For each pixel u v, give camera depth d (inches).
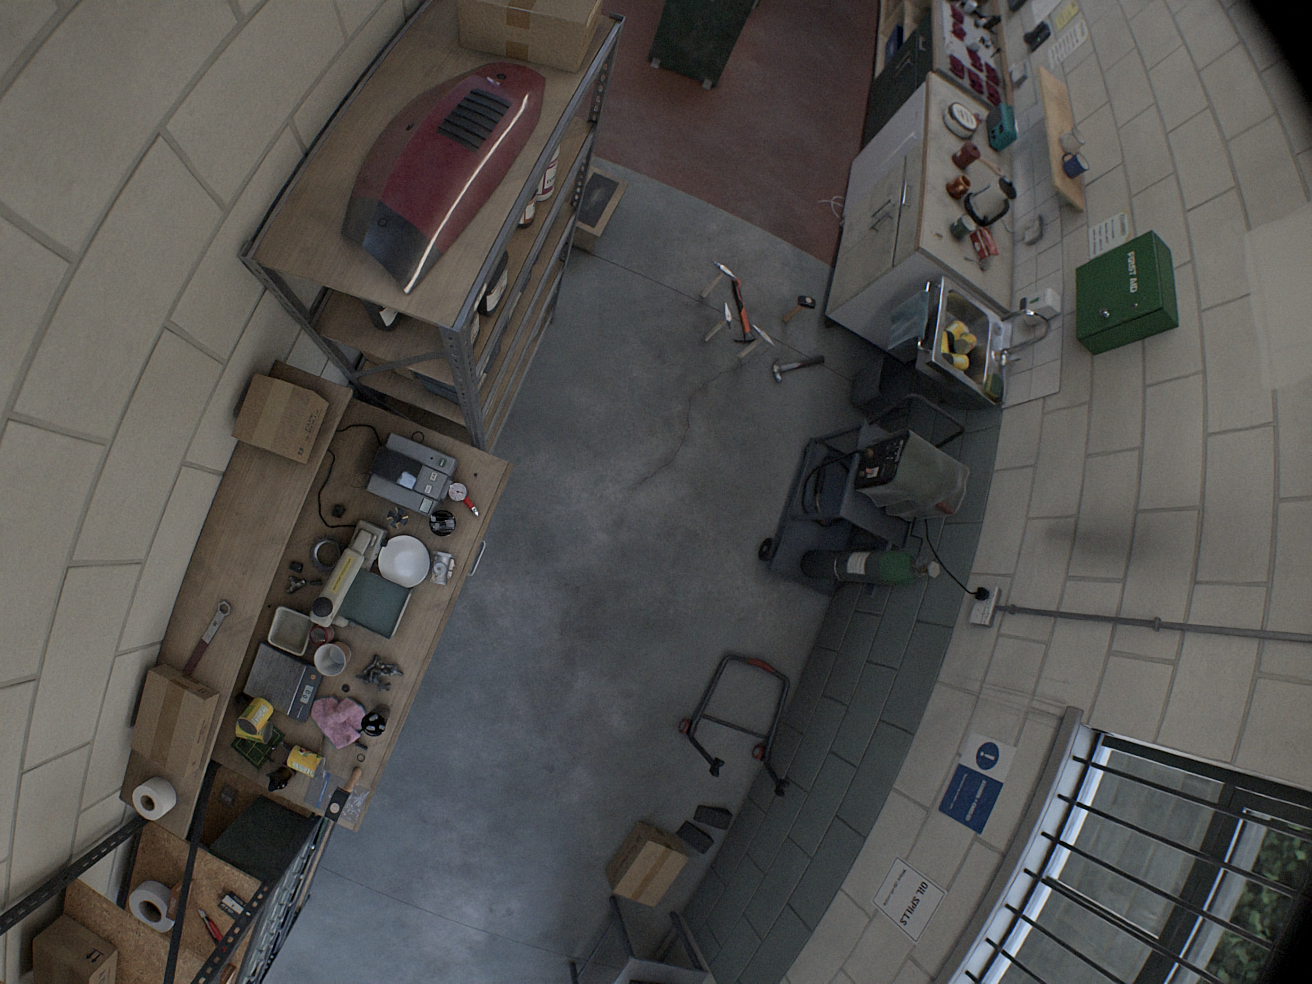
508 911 95.06
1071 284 53.68
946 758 55.06
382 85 34.62
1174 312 34.22
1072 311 53.23
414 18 35.17
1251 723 18.57
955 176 68.96
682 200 104.80
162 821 43.07
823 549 95.88
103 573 33.12
